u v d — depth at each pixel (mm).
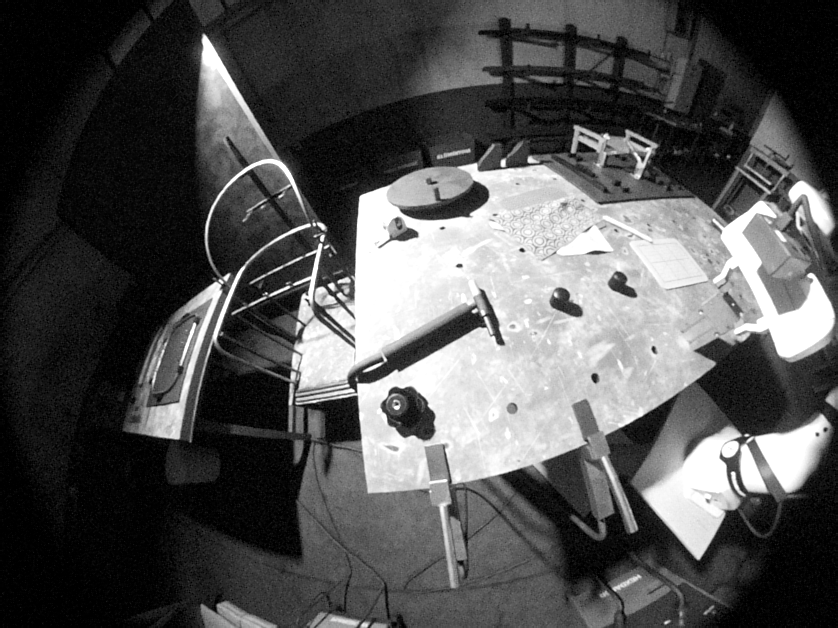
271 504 917
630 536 456
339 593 598
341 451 1034
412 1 740
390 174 2043
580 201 377
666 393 179
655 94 1117
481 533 692
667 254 269
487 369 273
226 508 918
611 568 405
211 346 654
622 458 443
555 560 528
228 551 735
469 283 330
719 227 235
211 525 845
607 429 191
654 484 226
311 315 1099
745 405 422
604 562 437
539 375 250
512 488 769
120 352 1503
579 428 203
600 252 316
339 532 797
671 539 343
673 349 200
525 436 219
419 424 258
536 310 296
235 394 1412
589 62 1088
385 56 1214
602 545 489
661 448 255
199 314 676
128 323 1632
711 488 129
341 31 913
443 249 405
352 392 810
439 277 371
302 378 910
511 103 1583
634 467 378
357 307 382
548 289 308
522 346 276
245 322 665
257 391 1371
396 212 520
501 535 665
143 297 1796
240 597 533
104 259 1285
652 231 307
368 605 551
